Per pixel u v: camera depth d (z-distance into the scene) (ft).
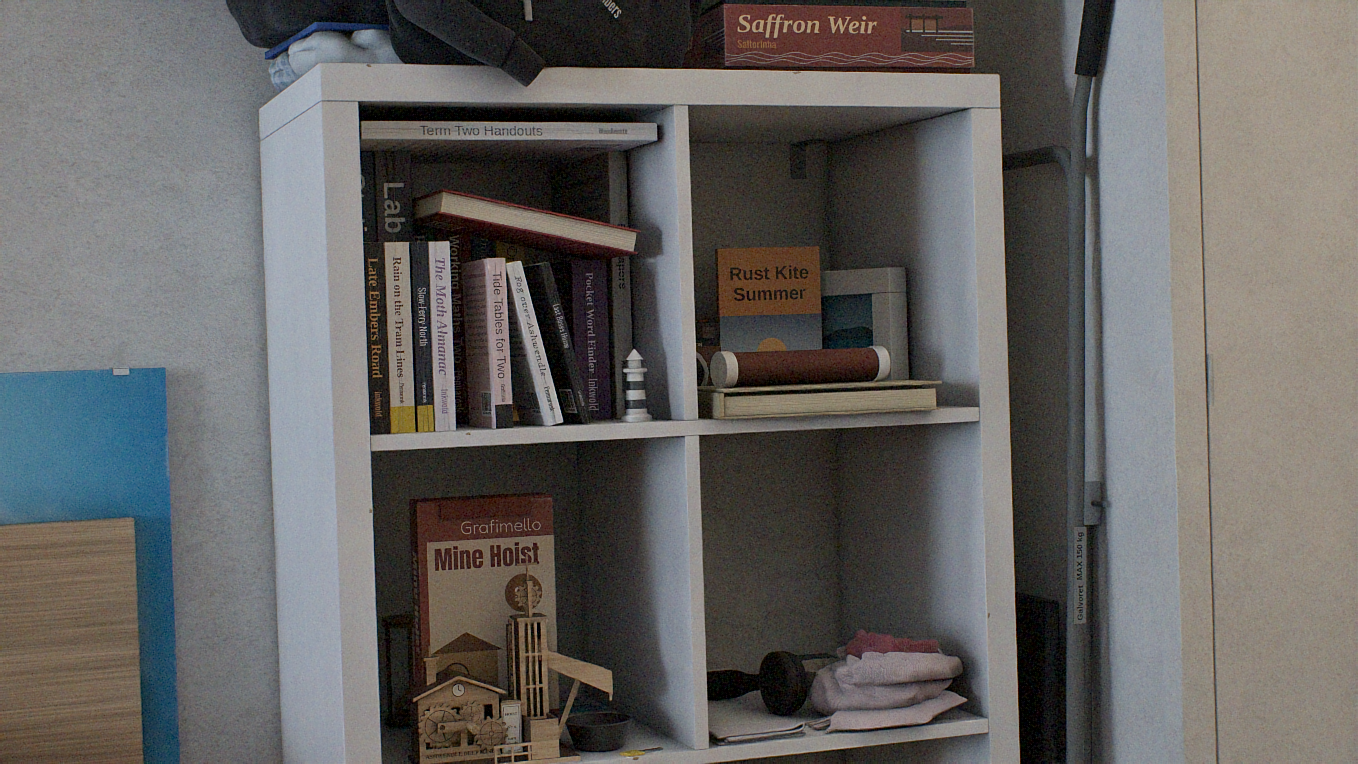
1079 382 7.589
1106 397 7.654
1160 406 7.276
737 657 8.621
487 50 6.726
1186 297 7.213
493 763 6.945
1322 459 7.428
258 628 7.919
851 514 8.599
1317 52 7.411
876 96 7.365
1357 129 7.474
